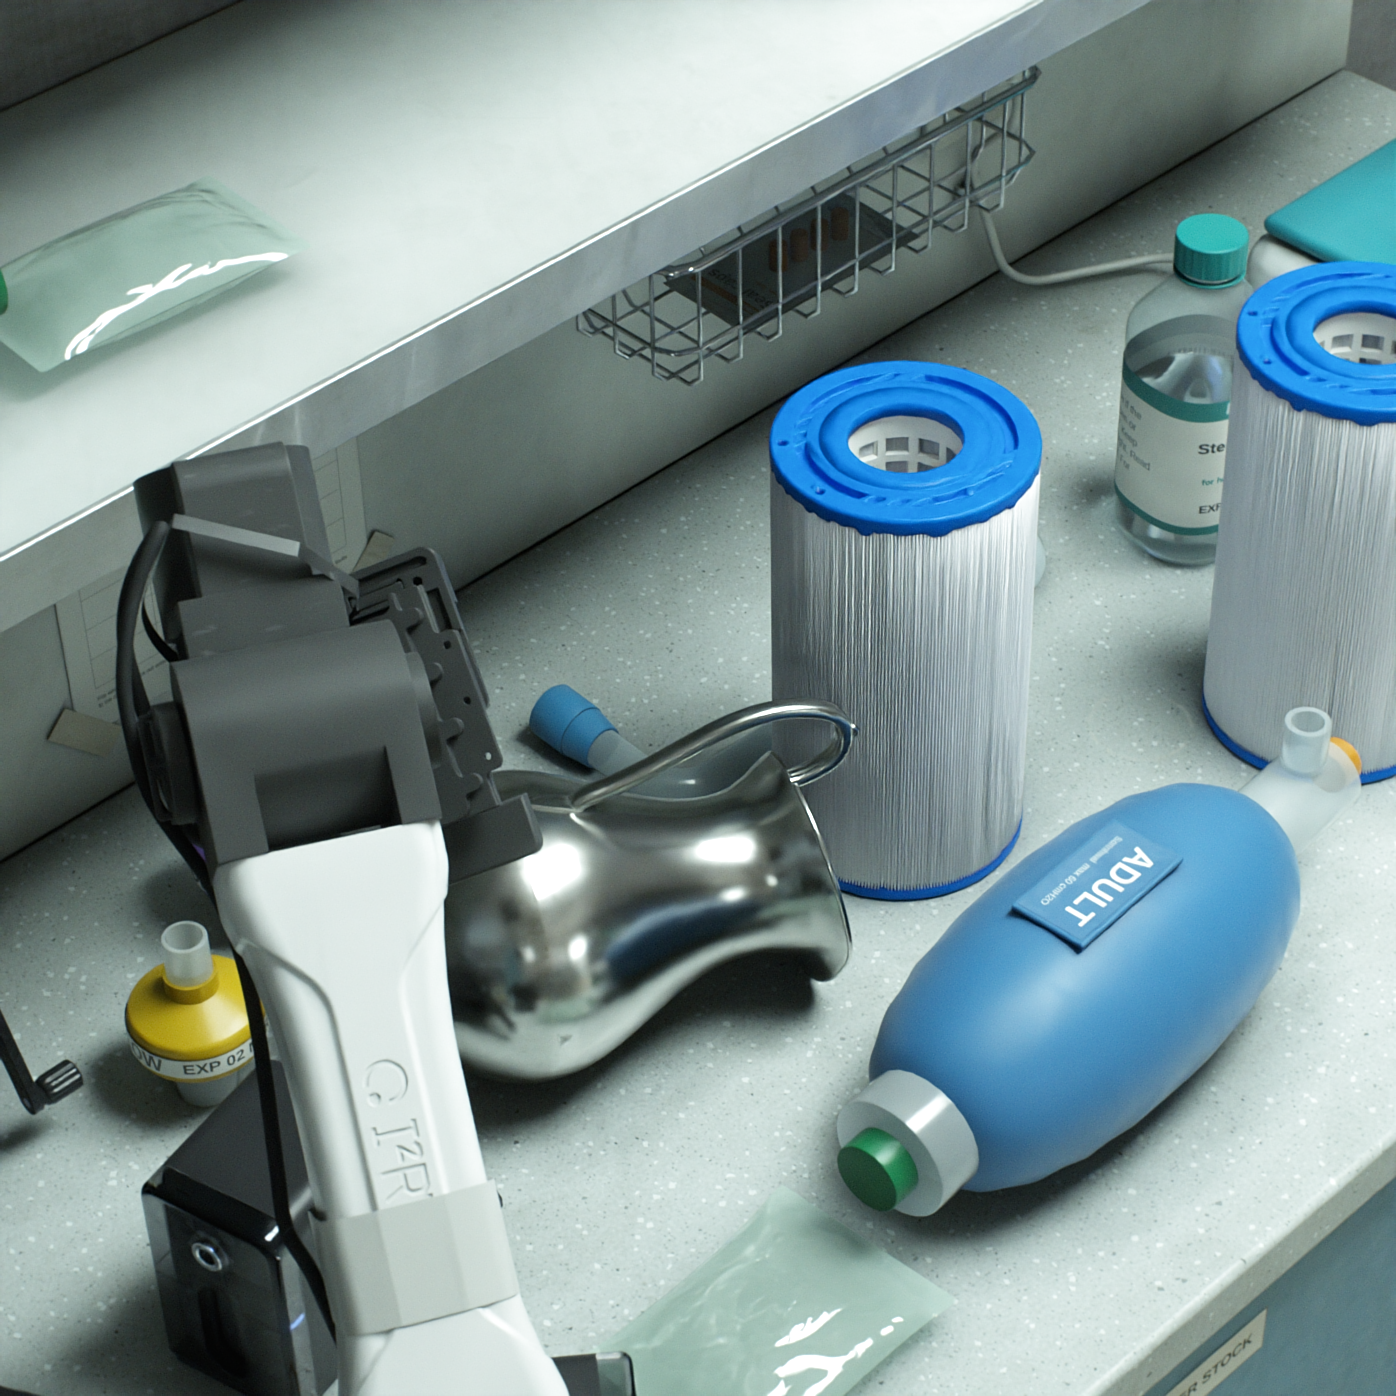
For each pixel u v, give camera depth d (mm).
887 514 1564
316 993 997
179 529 1085
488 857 1204
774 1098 1615
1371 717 1739
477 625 1882
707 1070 1629
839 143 1514
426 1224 986
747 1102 1613
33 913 1719
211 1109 1617
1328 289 1691
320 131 1509
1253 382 1653
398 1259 984
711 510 1954
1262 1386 1675
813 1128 1600
